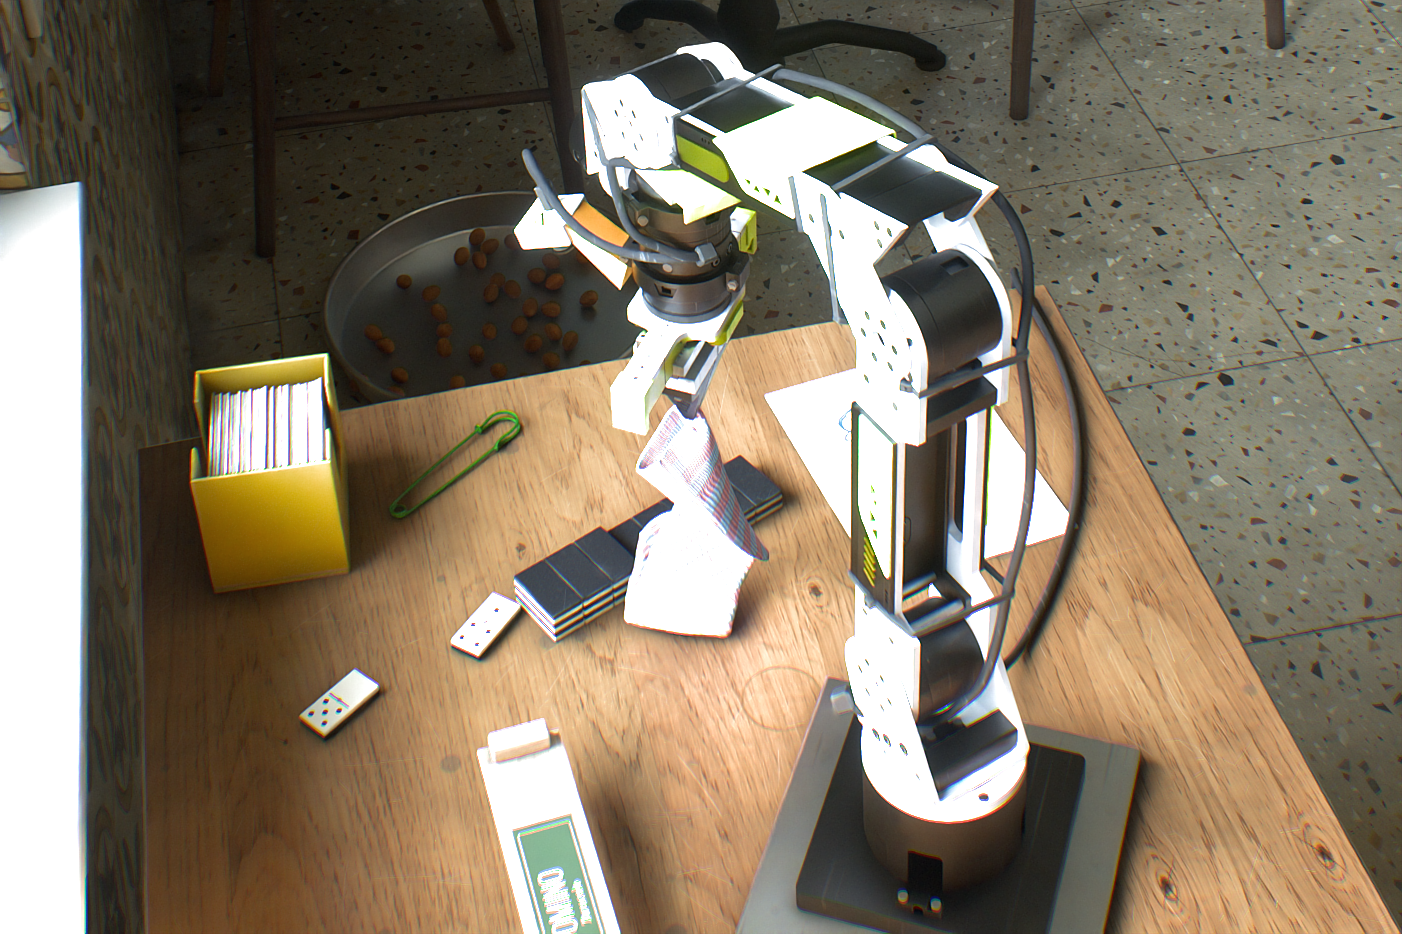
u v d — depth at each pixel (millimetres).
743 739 1519
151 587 1651
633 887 1434
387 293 3064
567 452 1740
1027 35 3239
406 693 1563
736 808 1476
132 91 2743
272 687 1573
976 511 1313
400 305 3043
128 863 1711
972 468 1294
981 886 1391
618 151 1454
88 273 2011
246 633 1612
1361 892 1413
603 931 1356
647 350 1450
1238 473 2733
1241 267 3033
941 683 1348
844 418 1755
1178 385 2857
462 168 3282
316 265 3121
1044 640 1575
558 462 1732
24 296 1640
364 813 1487
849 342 1825
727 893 1427
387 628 1609
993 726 1372
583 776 1501
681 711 1539
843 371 1798
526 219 1498
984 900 1383
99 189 2207
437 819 1480
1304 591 2585
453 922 1420
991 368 1216
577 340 2951
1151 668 1552
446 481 1721
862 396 1259
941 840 1365
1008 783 1366
